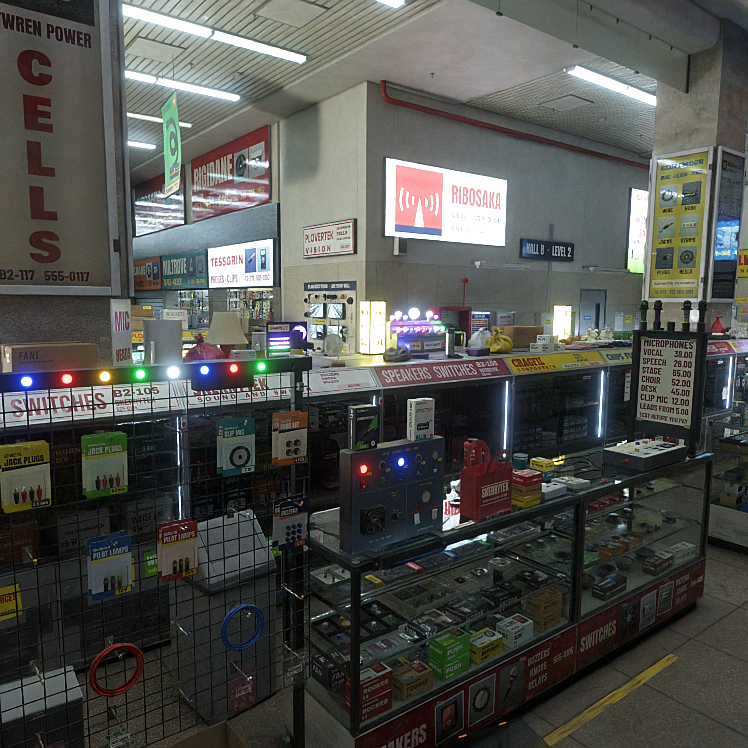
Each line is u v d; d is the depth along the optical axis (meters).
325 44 7.431
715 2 6.947
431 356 4.802
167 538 1.677
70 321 3.368
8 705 1.763
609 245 12.381
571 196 11.481
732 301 8.083
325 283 9.602
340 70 8.129
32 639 2.860
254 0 6.392
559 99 9.335
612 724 2.693
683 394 3.606
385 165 8.758
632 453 3.282
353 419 2.107
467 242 9.891
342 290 9.250
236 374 1.786
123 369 1.593
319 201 9.617
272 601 2.809
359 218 8.830
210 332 3.972
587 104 9.560
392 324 5.083
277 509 1.923
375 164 8.723
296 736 2.121
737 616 3.633
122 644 1.627
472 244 10.029
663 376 3.693
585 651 2.986
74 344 3.045
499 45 7.302
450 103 9.447
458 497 2.742
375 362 4.297
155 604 3.201
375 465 2.155
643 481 3.156
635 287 13.117
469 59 7.730
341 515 2.157
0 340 3.178
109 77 3.310
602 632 3.064
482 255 10.215
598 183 11.946
